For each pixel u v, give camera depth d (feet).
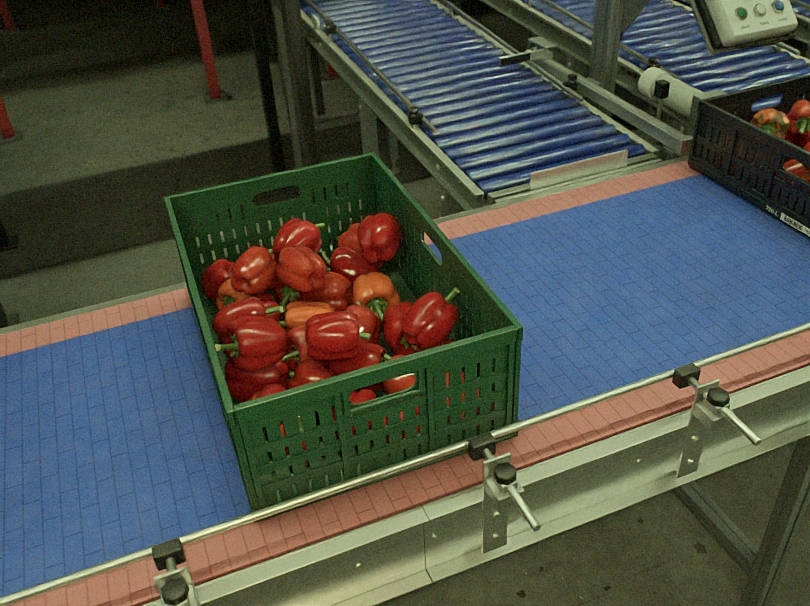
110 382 4.346
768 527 5.120
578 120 6.756
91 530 3.528
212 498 3.642
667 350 4.320
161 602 3.050
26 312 9.998
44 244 11.358
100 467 3.835
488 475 3.462
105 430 4.042
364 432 3.453
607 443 3.810
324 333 3.767
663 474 4.194
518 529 3.951
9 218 12.052
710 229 5.303
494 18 18.952
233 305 3.958
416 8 9.299
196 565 3.349
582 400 3.758
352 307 4.248
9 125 14.365
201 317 3.597
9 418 4.152
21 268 10.860
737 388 4.051
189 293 4.805
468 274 3.807
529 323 4.577
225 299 4.575
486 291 3.648
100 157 13.678
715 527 5.683
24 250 11.250
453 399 3.545
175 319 4.790
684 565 6.539
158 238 11.325
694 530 6.813
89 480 3.770
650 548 6.690
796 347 4.284
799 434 4.411
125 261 10.866
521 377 4.204
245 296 4.505
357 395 3.750
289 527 3.486
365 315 4.228
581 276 4.935
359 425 3.418
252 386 3.914
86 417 4.128
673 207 5.564
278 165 12.283
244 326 3.749
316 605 3.654
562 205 5.668
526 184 5.960
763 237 5.189
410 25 8.918
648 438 3.822
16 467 3.864
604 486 4.038
